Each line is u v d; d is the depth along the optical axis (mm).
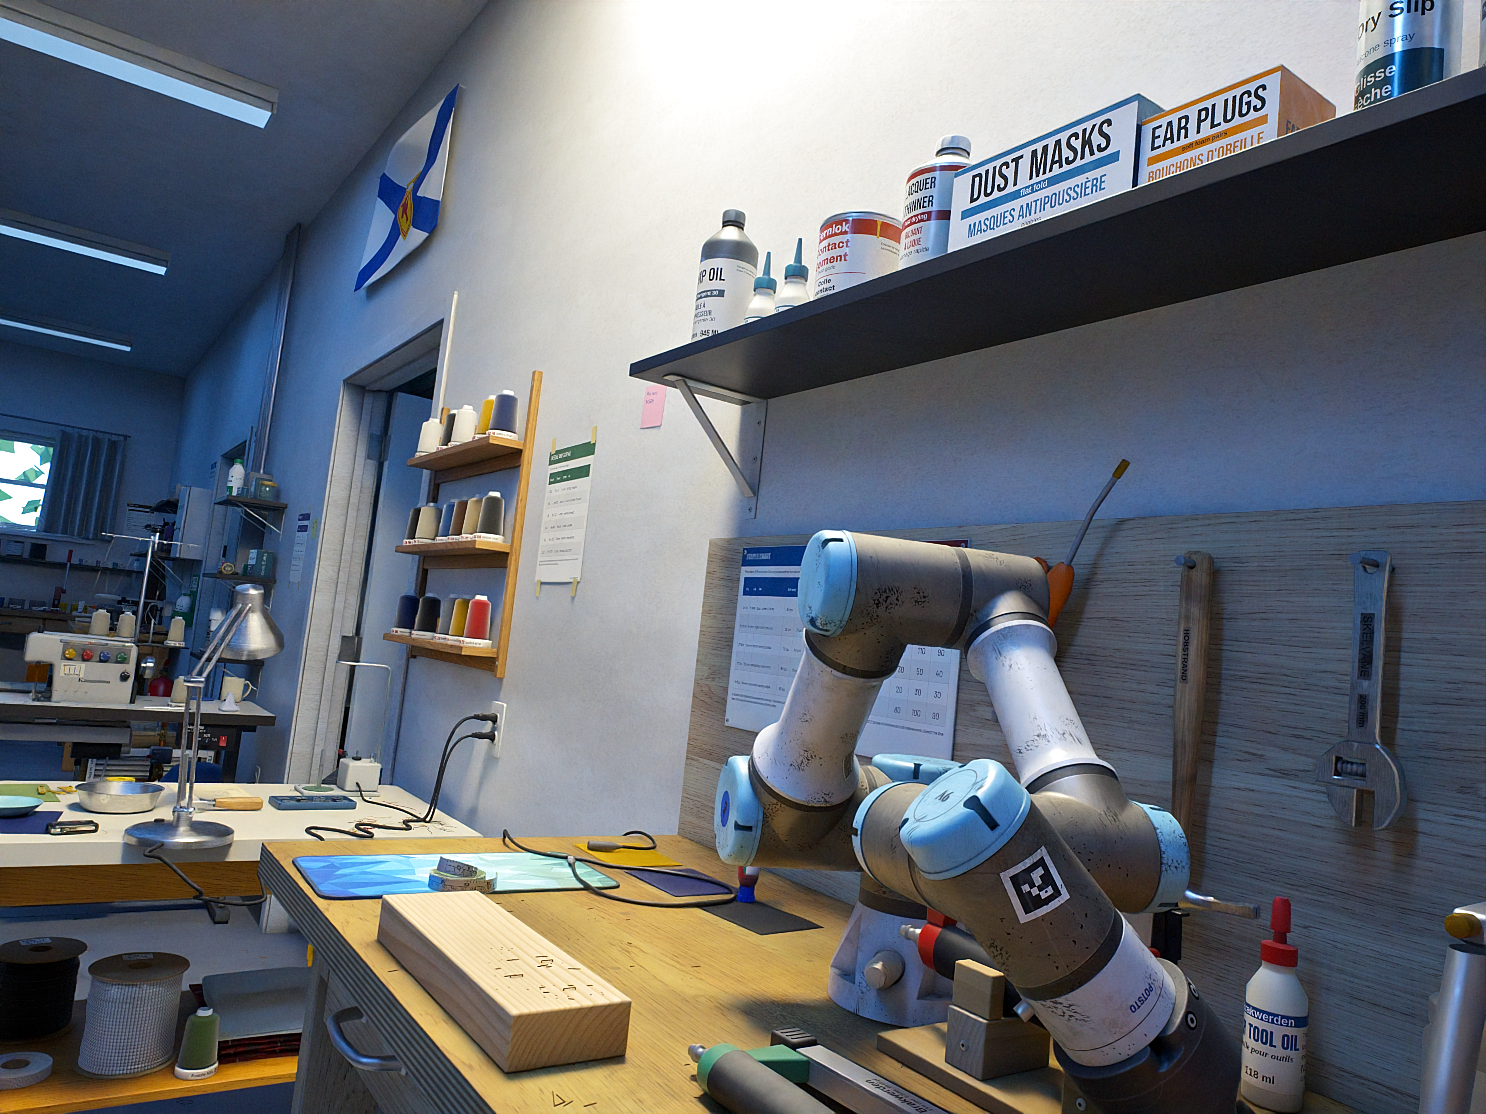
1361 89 749
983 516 1160
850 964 879
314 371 4378
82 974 3120
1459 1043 552
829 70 1535
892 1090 633
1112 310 1030
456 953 773
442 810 2416
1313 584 833
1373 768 744
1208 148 828
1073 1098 643
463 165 3010
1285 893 818
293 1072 1921
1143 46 1070
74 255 5851
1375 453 827
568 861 1252
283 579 4299
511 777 2120
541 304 2352
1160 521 955
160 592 7908
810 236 1515
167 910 3826
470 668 2397
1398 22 729
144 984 1852
